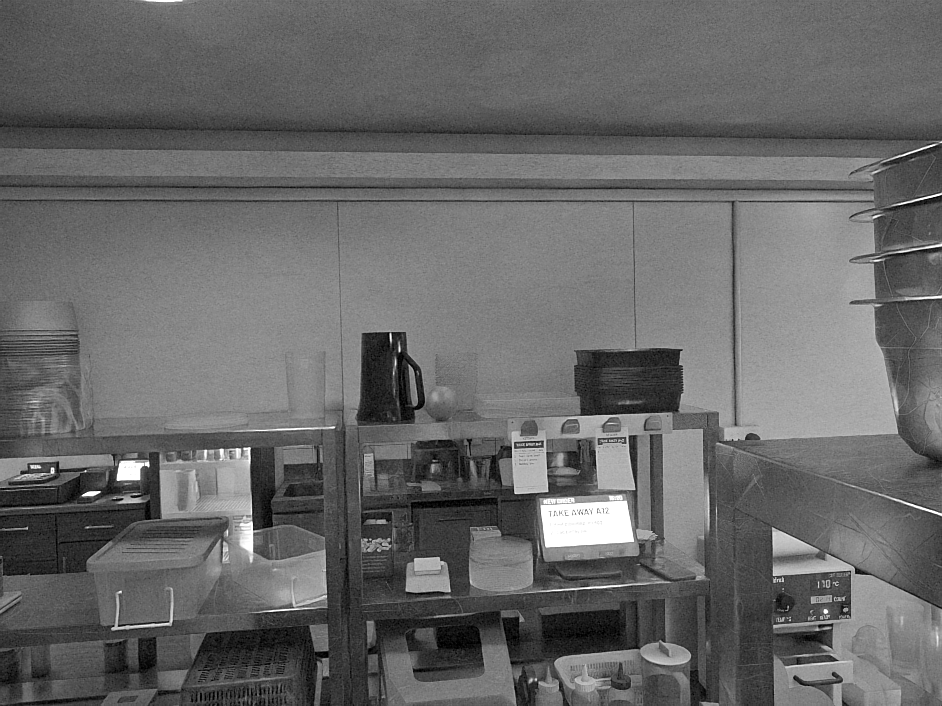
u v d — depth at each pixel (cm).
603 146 210.9
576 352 193.0
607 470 170.3
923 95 179.9
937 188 40.5
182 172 183.5
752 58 152.4
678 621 220.4
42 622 158.2
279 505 417.1
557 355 213.1
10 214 191.9
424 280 207.2
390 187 203.6
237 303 200.4
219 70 152.3
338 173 188.8
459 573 184.1
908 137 220.5
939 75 165.6
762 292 221.3
